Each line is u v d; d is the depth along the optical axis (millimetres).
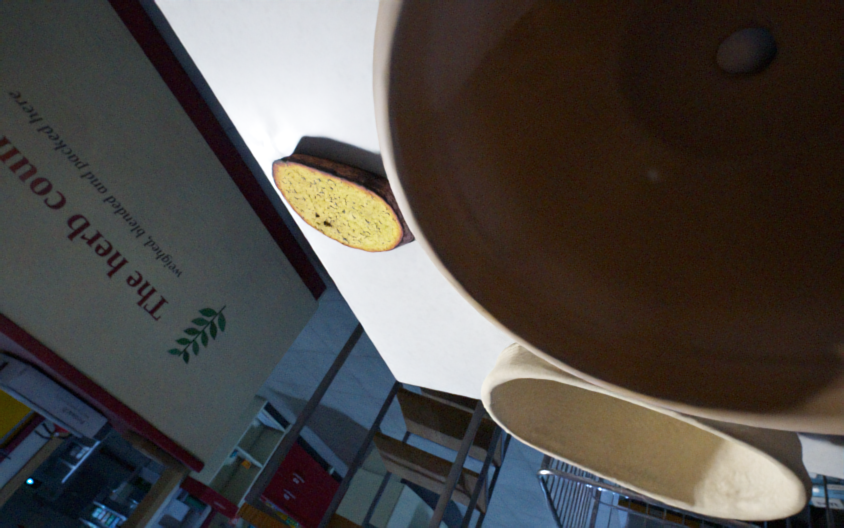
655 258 268
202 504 3878
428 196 228
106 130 1325
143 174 1420
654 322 260
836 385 210
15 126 1152
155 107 1438
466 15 185
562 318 268
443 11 178
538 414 452
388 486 3381
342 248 503
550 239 270
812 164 231
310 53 338
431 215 231
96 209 1316
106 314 1355
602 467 430
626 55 240
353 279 539
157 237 1468
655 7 219
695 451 412
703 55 225
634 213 273
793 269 235
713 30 216
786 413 215
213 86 408
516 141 249
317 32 322
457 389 625
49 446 2957
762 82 222
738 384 234
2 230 1143
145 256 1440
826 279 224
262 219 1829
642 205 272
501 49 212
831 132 223
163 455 1568
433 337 554
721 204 258
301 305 2010
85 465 5745
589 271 271
